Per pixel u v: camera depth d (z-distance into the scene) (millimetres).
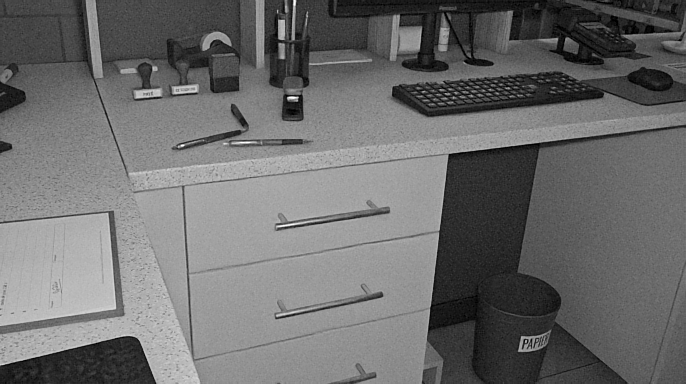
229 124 1145
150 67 1229
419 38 1662
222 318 1139
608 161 1821
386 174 1157
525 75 1448
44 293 654
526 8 1551
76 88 1294
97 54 1350
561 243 2037
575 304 2014
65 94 1256
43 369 550
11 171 926
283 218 1083
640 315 1786
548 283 2116
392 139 1115
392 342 1321
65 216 806
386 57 1633
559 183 2012
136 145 1036
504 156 2033
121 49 1488
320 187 1114
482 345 1930
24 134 1057
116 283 679
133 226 797
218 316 1134
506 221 2144
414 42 1659
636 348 1813
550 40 1939
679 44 1920
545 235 2101
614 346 1887
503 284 2028
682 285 1652
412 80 1464
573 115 1284
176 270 1068
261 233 1104
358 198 1153
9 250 726
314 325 1226
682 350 1752
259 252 1117
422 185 1197
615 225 1827
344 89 1374
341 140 1099
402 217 1208
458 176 1992
